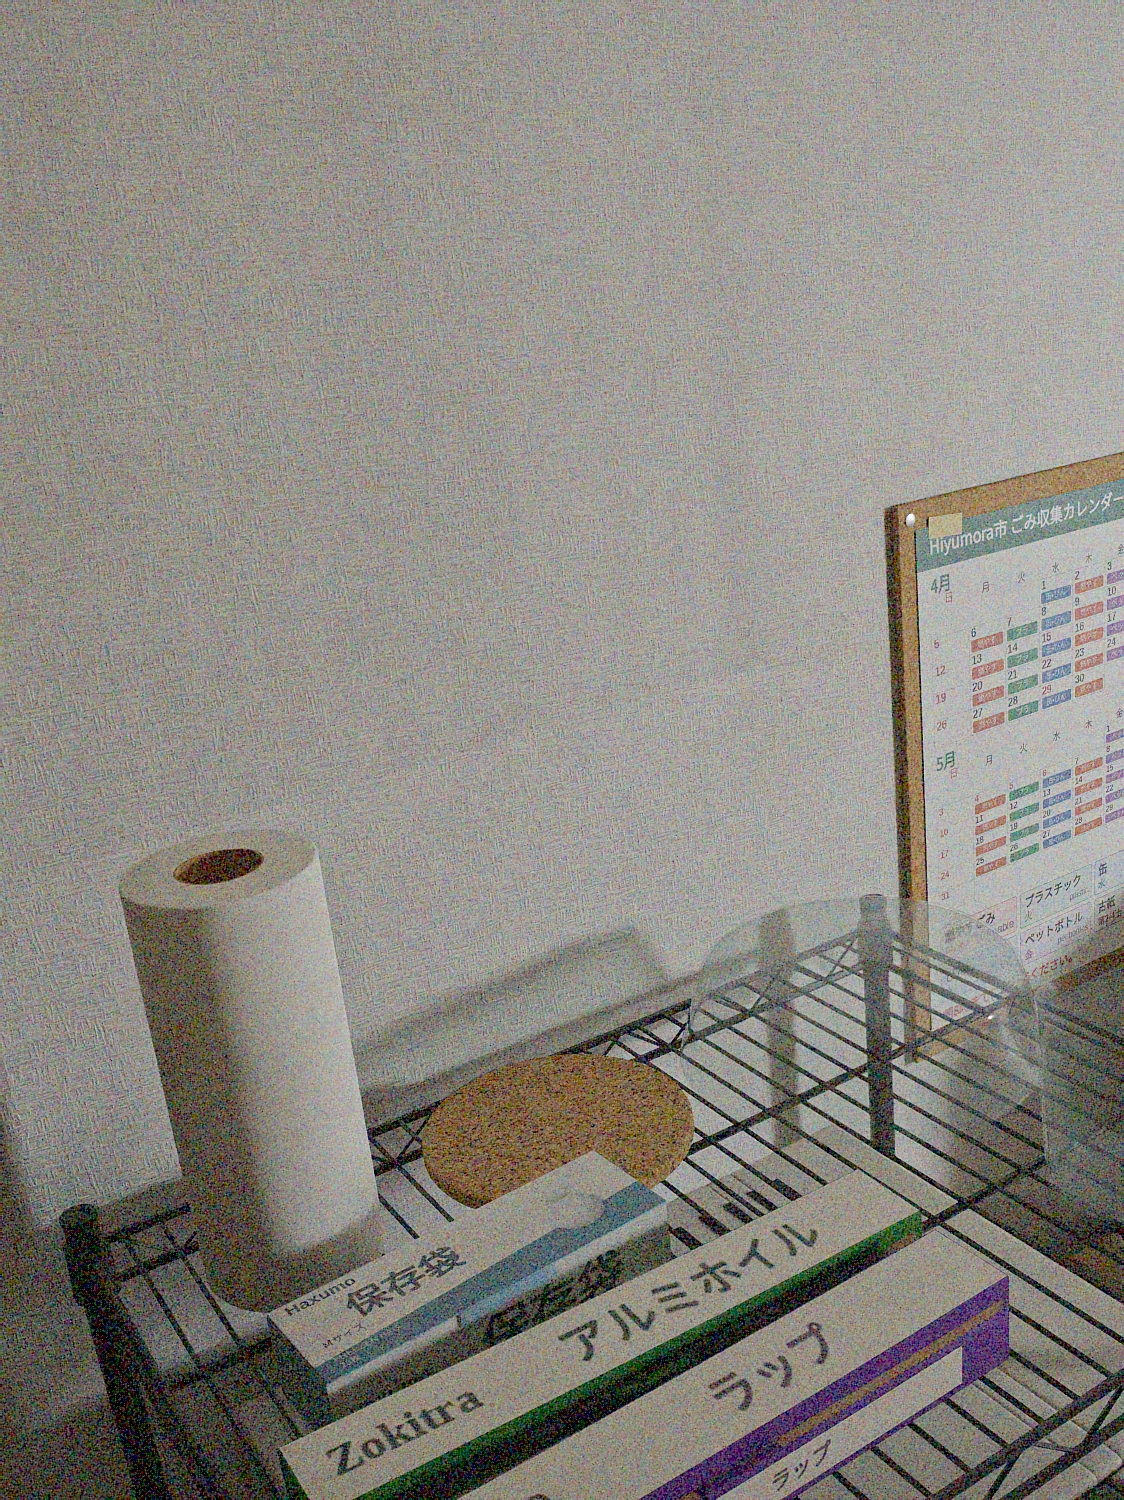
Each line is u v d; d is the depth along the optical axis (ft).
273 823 2.958
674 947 3.566
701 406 3.269
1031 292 3.708
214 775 2.872
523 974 3.354
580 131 2.973
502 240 2.938
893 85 3.349
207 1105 2.397
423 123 2.801
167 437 2.684
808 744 3.646
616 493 3.204
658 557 3.297
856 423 3.506
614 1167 2.556
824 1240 2.315
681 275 3.169
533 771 3.249
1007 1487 2.451
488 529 3.063
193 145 2.594
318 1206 2.480
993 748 3.951
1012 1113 4.387
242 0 2.580
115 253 2.567
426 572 3.012
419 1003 3.227
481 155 2.876
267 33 2.615
